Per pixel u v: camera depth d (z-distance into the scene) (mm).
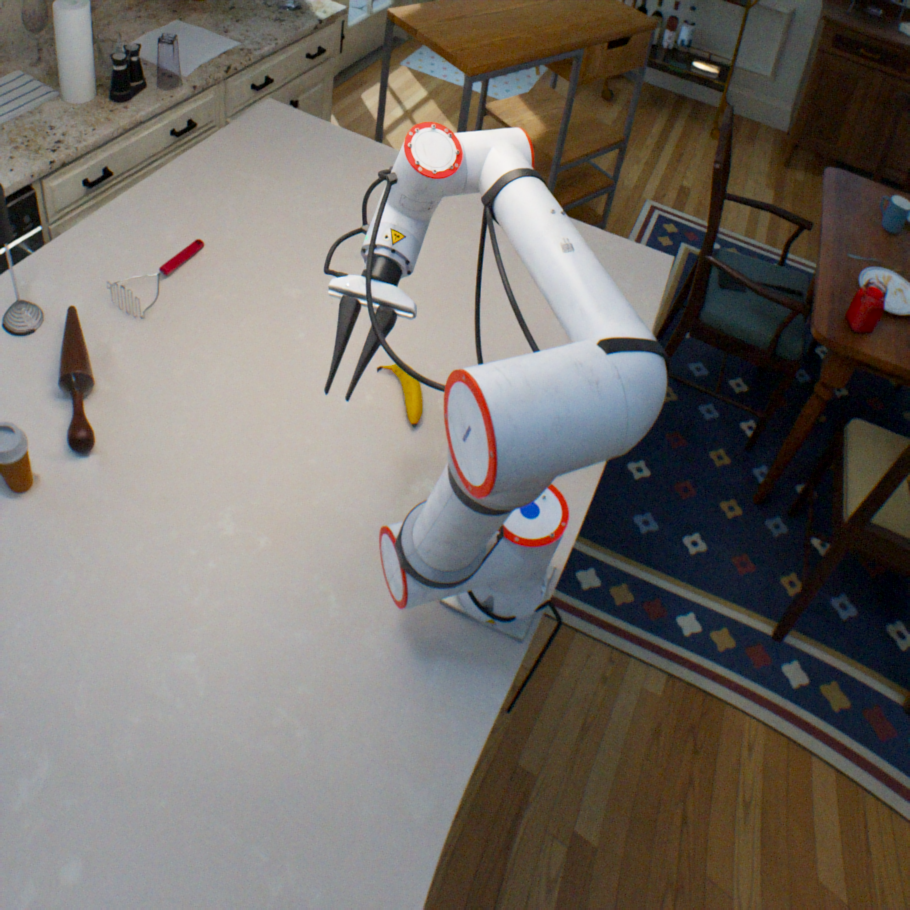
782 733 1419
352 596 1000
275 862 663
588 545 1944
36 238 1864
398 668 896
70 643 855
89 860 646
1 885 624
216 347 1440
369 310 862
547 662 1613
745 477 2146
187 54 2459
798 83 4260
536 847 1229
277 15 2820
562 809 1290
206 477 1167
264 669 874
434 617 976
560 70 2876
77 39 2043
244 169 2002
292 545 1072
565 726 1455
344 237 1051
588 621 1716
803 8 4120
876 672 1537
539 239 854
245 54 2509
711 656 1598
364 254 1032
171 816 689
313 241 1771
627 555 1907
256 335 1484
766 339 2116
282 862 664
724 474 2163
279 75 2711
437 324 1563
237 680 853
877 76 3523
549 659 1621
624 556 1905
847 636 1620
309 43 2828
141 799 699
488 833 1247
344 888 650
